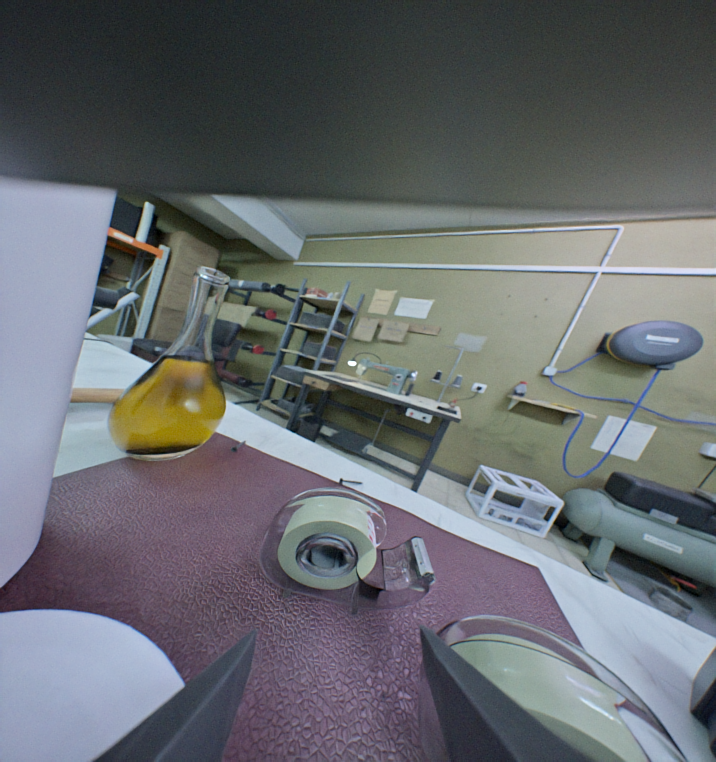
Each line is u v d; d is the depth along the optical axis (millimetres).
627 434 1308
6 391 75
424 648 62
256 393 2721
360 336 2068
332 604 121
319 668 96
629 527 1039
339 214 2037
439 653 55
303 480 225
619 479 1155
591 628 142
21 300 71
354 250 2248
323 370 2306
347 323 2220
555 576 178
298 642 102
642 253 1338
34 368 81
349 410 2020
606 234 1416
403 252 2014
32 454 90
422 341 1878
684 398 1223
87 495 152
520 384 1504
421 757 80
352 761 76
